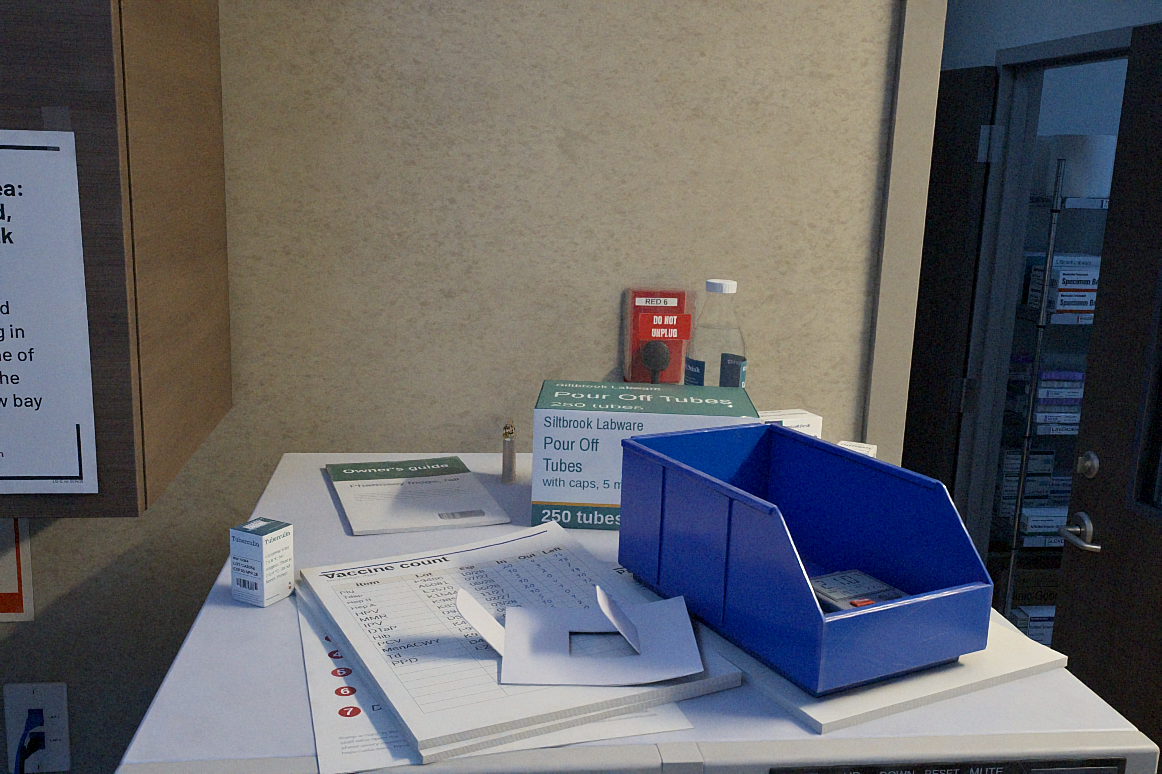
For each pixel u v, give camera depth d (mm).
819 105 1301
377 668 700
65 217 845
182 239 1036
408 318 1294
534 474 996
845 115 1307
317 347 1289
